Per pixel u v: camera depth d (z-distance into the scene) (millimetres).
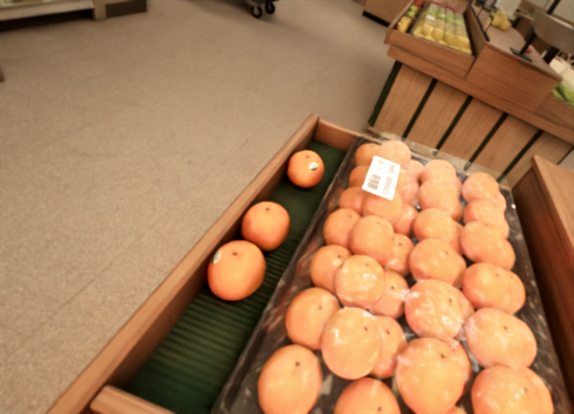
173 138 1634
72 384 282
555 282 508
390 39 1812
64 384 834
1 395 781
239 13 3291
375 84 3175
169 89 1925
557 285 502
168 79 1997
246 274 405
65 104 1546
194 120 1796
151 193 1349
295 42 3247
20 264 996
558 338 457
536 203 649
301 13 4078
